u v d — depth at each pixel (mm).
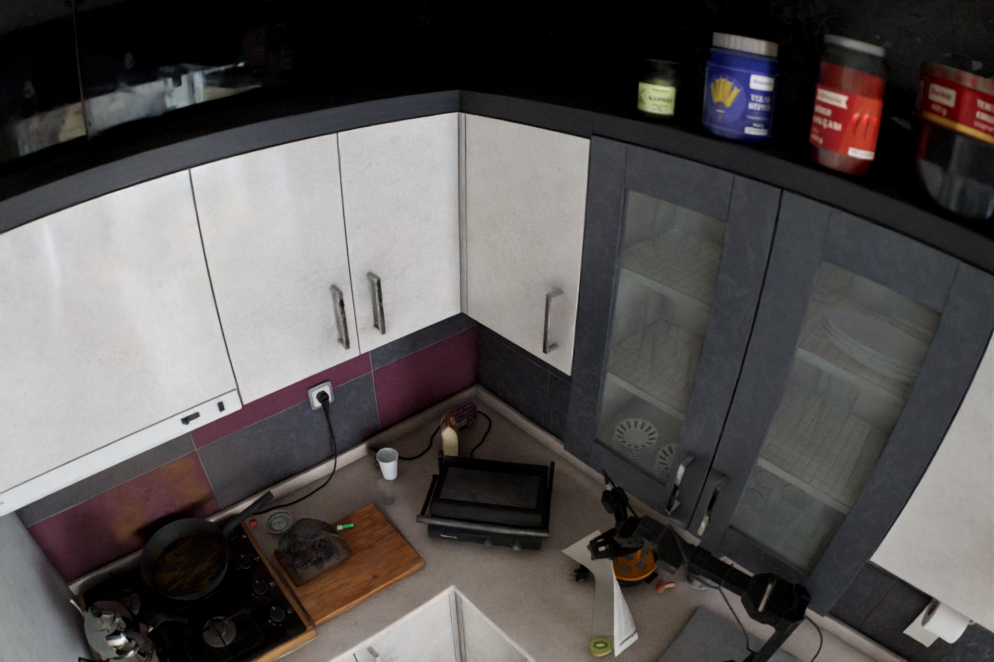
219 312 993
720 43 734
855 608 1132
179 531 1370
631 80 1197
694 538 1502
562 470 1805
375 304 1255
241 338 1048
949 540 632
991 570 571
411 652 1470
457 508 1521
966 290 544
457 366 2020
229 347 1036
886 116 792
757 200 758
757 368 854
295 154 977
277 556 1434
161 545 1323
